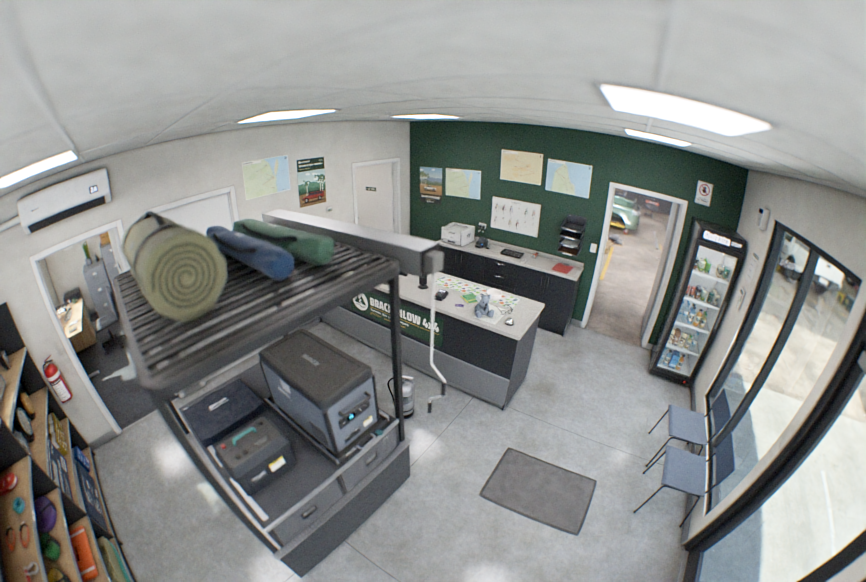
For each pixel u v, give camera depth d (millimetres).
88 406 2026
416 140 4965
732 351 2230
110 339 3645
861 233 522
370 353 3972
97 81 337
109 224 2015
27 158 572
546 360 3804
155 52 342
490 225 4780
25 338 1407
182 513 1810
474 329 2941
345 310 4051
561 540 1813
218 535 1732
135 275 951
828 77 118
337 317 4231
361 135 4217
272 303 1189
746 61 246
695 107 654
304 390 1588
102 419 2167
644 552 1537
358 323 3987
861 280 540
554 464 2474
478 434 2853
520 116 2679
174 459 2276
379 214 5525
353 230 1790
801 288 1192
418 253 1502
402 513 2132
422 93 1472
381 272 1451
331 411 1571
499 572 1651
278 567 1611
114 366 3282
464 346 3087
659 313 3627
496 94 1379
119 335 3951
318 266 1534
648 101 800
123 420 2520
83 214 1776
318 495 1528
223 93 872
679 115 865
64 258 3763
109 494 1689
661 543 1554
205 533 1714
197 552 1544
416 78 1042
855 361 524
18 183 961
